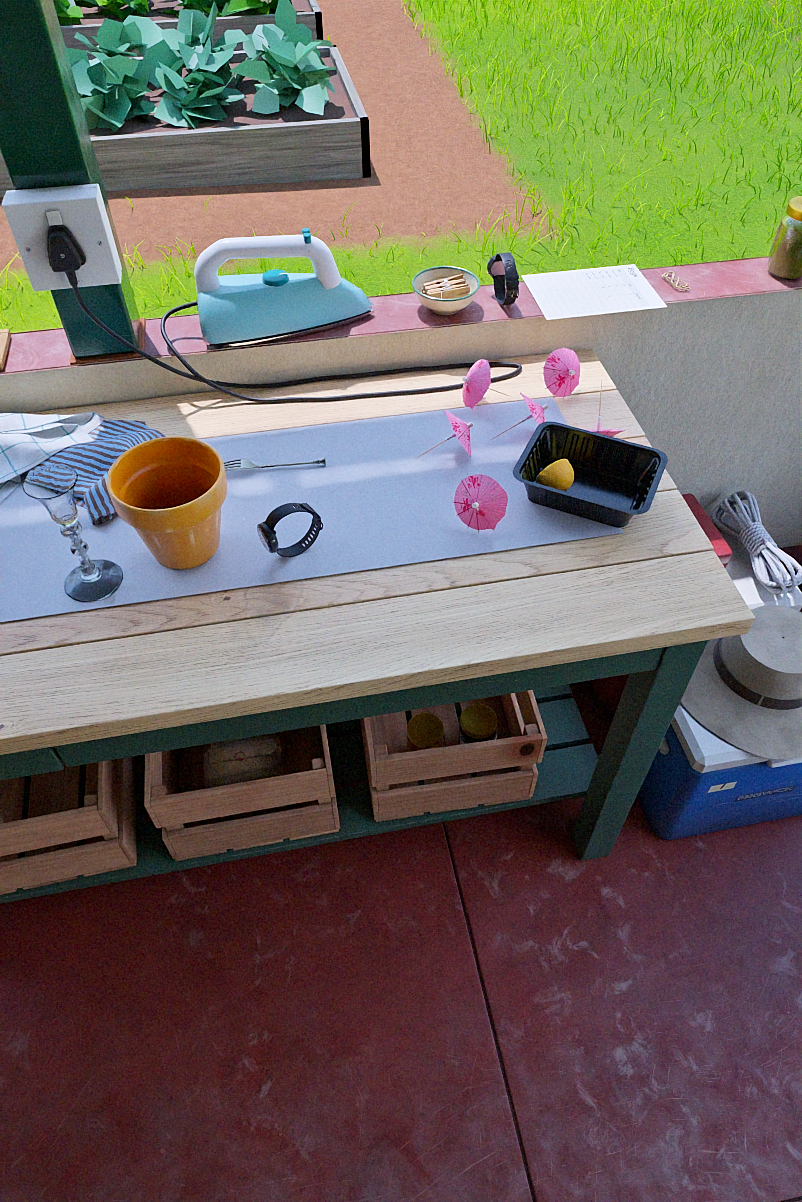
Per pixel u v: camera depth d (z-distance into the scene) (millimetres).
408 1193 1263
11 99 984
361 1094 1350
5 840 1277
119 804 1413
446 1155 1295
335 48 4305
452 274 1368
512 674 1059
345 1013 1431
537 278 1419
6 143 1017
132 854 1413
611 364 1446
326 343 1307
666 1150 1299
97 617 1012
